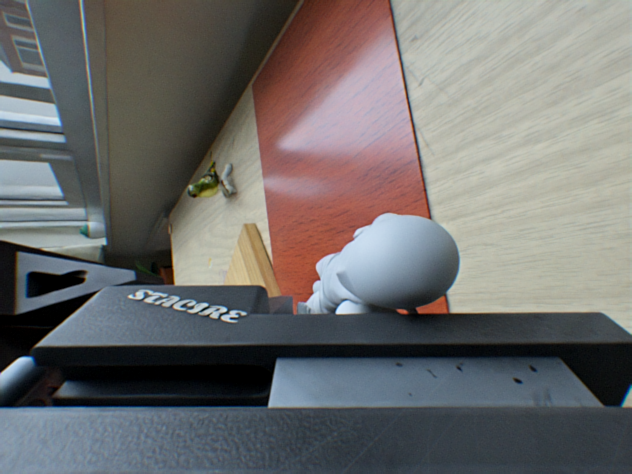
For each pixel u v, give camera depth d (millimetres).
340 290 72
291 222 341
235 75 538
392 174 218
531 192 149
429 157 196
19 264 129
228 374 52
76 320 51
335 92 268
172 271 1755
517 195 155
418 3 198
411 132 203
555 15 139
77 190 1151
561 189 140
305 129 310
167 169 884
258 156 416
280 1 410
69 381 52
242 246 426
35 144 851
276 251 375
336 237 275
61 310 130
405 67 209
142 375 52
